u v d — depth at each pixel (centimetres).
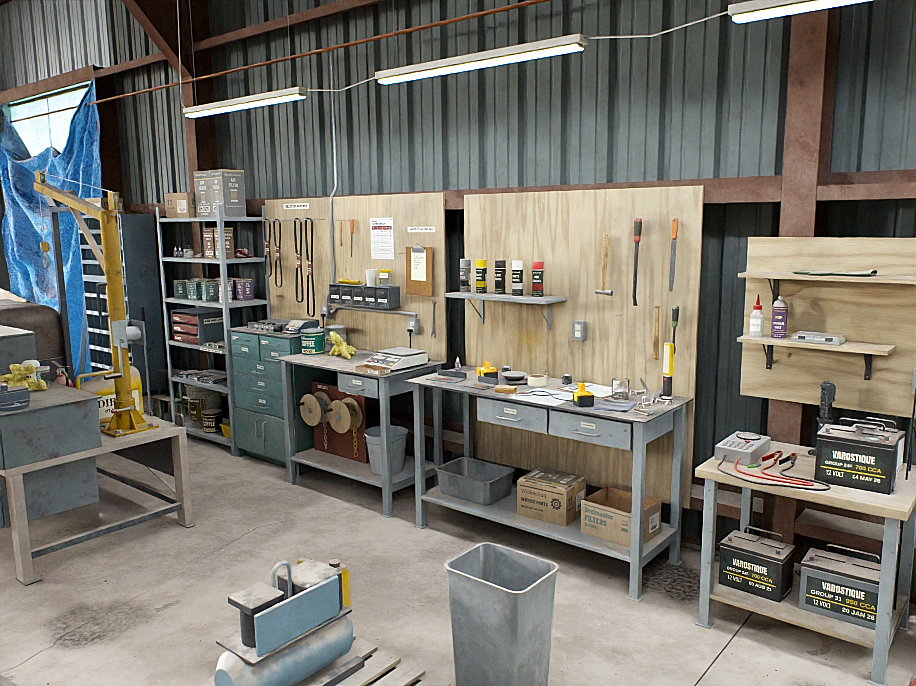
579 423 363.3
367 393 456.1
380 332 517.8
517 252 436.3
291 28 569.0
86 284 731.6
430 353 490.7
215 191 572.5
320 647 268.0
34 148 874.4
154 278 695.9
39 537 434.6
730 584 334.0
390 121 516.3
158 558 405.6
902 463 324.2
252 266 638.0
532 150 446.5
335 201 528.9
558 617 341.0
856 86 337.7
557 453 437.5
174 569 392.5
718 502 382.2
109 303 420.3
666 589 365.7
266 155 606.8
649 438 360.6
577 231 409.3
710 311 392.9
